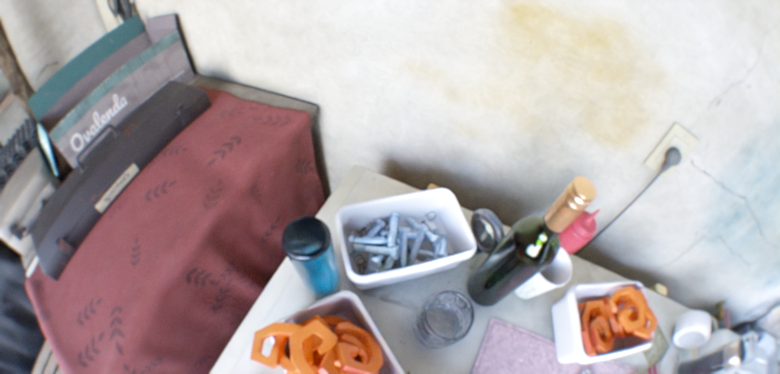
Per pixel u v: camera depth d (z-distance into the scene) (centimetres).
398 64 54.6
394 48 52.0
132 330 36.4
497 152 59.5
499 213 73.4
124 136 53.0
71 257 41.9
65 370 26.7
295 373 31.3
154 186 55.4
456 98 54.5
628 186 46.4
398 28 48.2
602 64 34.2
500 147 58.1
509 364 40.5
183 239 47.4
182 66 77.9
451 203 52.4
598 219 57.0
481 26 41.0
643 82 31.4
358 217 52.8
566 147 49.4
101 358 31.5
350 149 82.6
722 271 39.0
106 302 38.3
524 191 63.6
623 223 53.3
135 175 56.5
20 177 39.2
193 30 70.6
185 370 52.4
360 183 63.0
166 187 55.4
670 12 20.4
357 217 52.7
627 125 38.5
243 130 66.4
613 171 46.5
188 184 56.0
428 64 51.6
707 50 19.2
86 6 69.6
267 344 42.3
